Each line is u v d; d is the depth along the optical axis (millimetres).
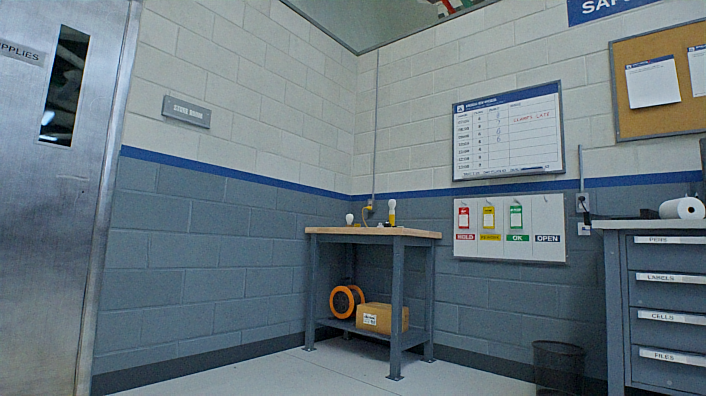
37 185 1429
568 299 1923
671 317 1133
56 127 1486
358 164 3077
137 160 1735
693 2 1720
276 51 2493
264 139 2371
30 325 1383
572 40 2085
